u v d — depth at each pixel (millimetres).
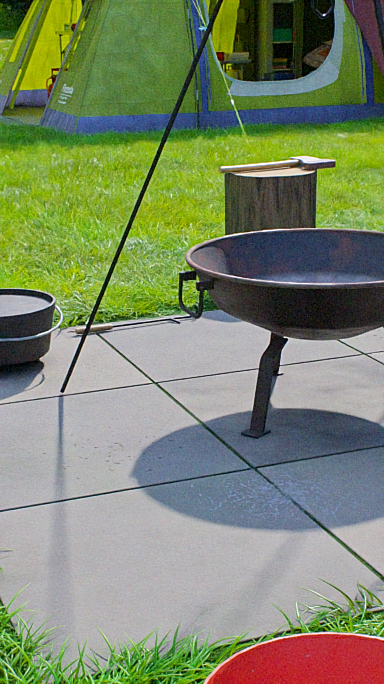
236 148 7103
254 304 2415
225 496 2197
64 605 1805
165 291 3683
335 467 2327
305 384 2838
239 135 7719
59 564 1938
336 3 8822
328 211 5064
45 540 2027
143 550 1984
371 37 8709
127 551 1981
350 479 2267
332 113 8762
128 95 8248
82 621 1757
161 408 2684
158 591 1844
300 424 2568
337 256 2864
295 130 8096
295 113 8651
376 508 2135
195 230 4651
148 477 2291
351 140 7627
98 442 2480
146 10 8334
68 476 2302
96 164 6436
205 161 6430
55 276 3919
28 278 3873
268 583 1864
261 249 2855
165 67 8278
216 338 3242
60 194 5483
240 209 3751
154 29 8314
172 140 7695
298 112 8661
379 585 1852
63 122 8430
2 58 20957
